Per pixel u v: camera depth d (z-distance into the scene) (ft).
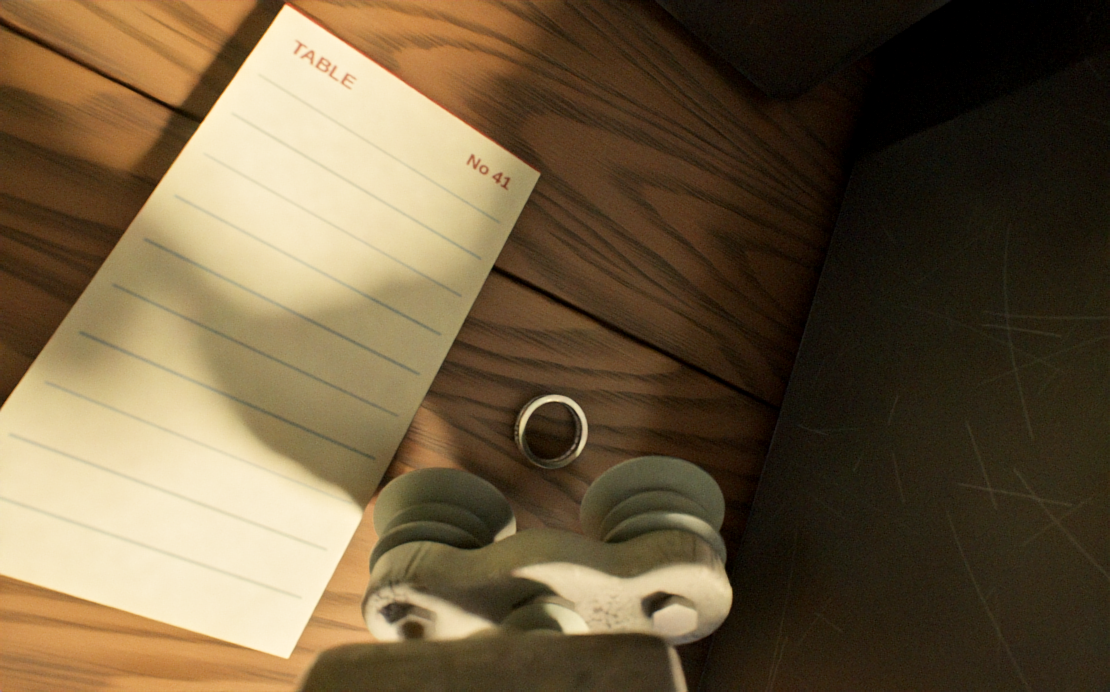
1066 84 0.440
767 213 0.618
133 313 0.377
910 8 0.443
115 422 0.370
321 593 0.411
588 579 0.307
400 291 0.444
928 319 0.464
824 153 0.655
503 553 0.319
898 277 0.511
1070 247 0.386
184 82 0.414
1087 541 0.312
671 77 0.580
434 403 0.470
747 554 0.535
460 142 0.469
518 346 0.501
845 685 0.400
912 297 0.487
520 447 0.481
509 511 0.388
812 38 0.504
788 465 0.535
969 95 0.525
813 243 0.641
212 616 0.385
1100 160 0.392
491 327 0.492
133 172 0.399
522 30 0.519
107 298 0.372
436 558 0.323
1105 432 0.326
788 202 0.630
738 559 0.543
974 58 0.539
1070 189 0.403
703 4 0.521
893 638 0.384
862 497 0.450
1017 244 0.421
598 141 0.543
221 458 0.392
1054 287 0.385
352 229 0.433
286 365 0.410
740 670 0.487
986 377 0.401
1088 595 0.302
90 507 0.363
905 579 0.393
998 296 0.418
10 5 0.379
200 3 0.421
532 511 0.497
